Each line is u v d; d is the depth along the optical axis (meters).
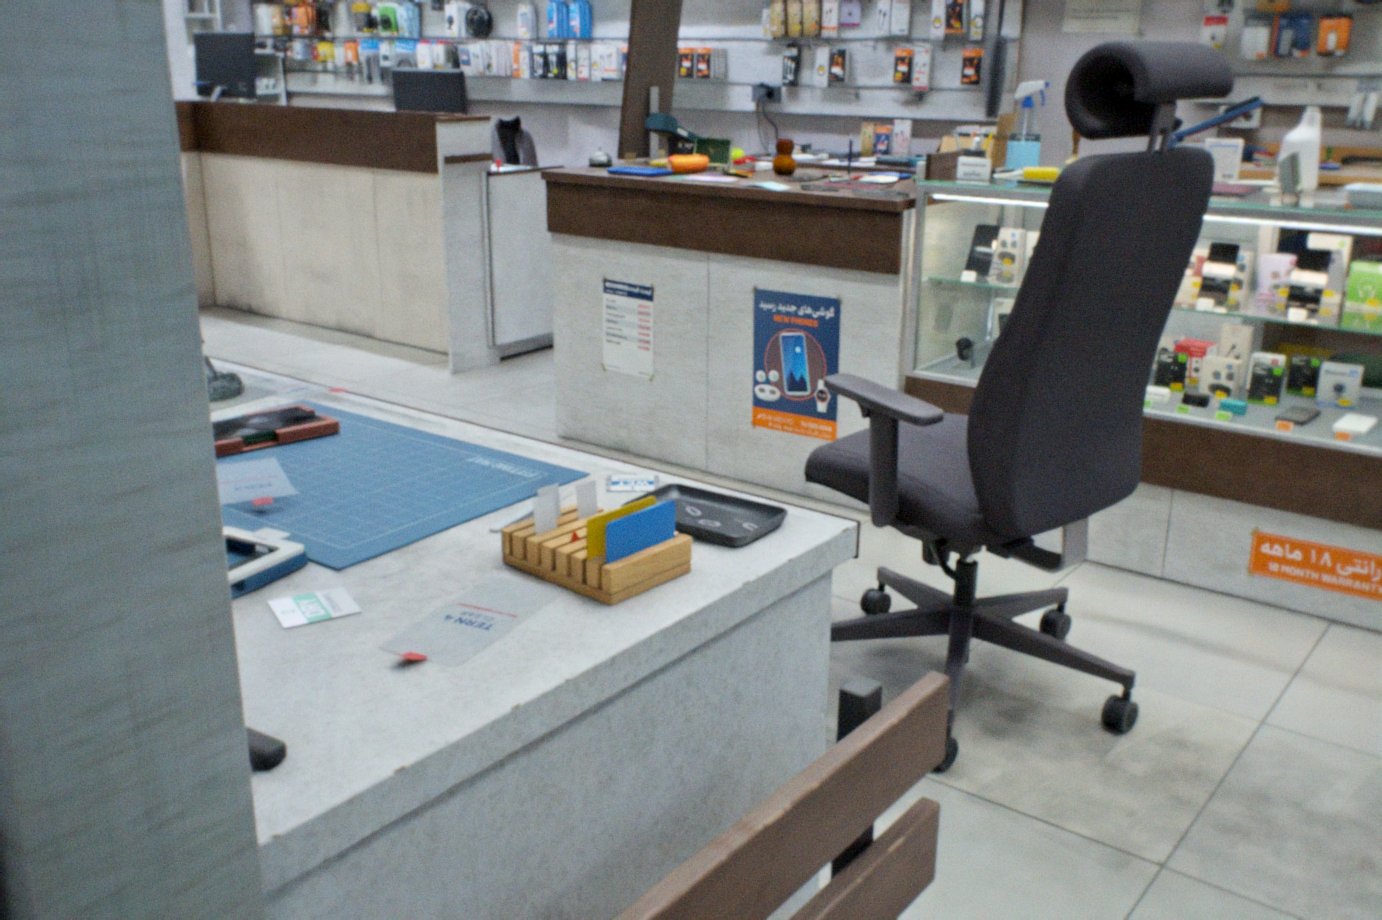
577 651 0.870
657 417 4.102
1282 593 3.070
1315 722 2.559
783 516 1.093
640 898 0.776
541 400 4.843
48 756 0.519
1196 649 2.866
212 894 0.597
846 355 3.610
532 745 0.825
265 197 6.089
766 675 1.048
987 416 2.255
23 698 0.506
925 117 5.507
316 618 0.913
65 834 0.532
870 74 5.617
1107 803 2.273
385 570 1.002
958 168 3.399
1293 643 2.900
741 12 5.941
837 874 0.997
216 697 0.577
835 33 5.640
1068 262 2.081
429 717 0.783
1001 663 2.789
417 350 5.627
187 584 0.554
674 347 3.988
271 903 0.678
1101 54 2.044
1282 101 4.647
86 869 0.542
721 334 3.863
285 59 8.044
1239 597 3.143
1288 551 3.037
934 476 2.450
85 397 0.502
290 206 5.988
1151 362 2.460
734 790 1.043
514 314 5.378
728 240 3.739
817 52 5.719
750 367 3.827
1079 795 2.296
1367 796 2.306
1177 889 2.045
